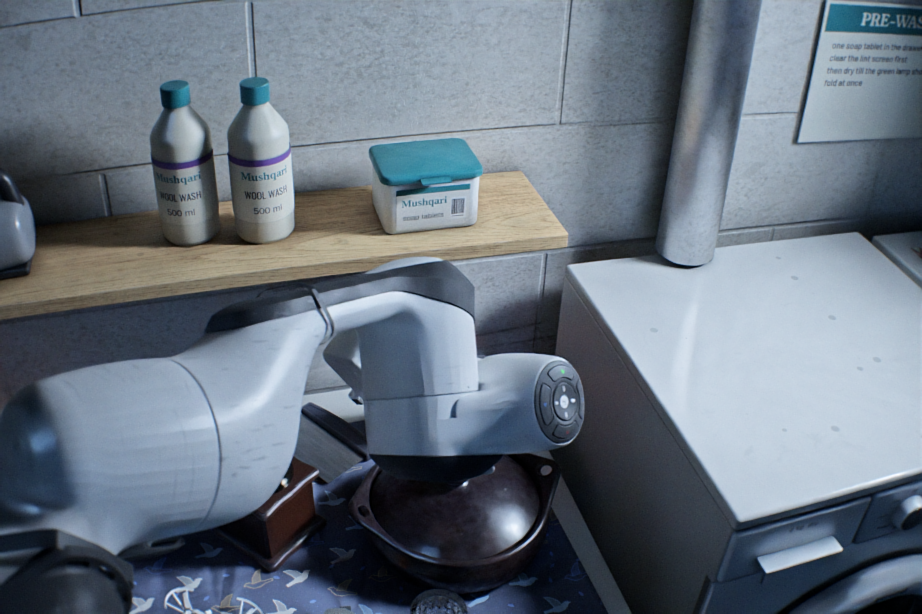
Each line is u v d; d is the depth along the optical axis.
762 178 1.551
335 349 0.900
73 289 1.092
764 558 1.093
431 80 1.276
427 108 1.300
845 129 1.529
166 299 1.356
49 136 1.153
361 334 0.737
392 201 1.192
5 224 1.056
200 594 1.185
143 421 0.478
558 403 0.741
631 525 1.345
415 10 1.207
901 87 1.509
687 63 1.311
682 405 1.200
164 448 0.482
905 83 1.506
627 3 1.287
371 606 1.190
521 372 0.743
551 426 0.733
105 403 0.469
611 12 1.289
